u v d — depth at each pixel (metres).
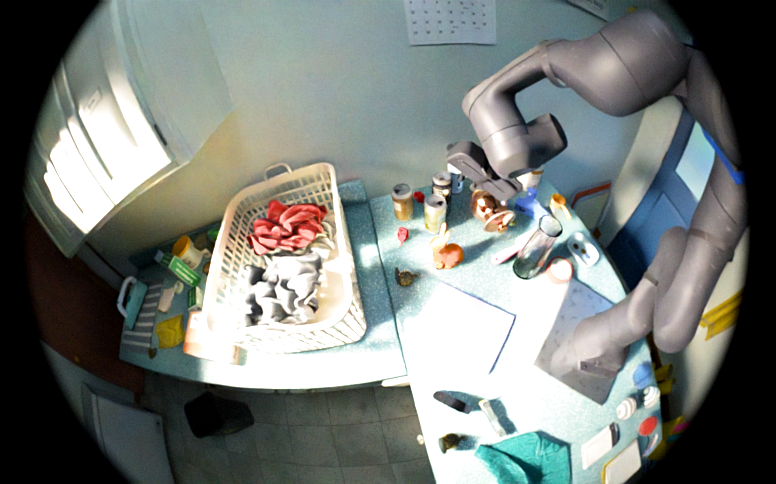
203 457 0.696
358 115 0.642
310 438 0.958
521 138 0.311
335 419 1.049
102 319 0.827
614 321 0.290
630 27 0.061
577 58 0.151
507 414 0.365
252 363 0.523
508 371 0.437
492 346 0.480
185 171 0.605
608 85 0.132
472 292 0.593
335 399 1.138
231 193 0.734
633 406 0.190
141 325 0.595
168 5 0.141
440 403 0.422
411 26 0.452
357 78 0.553
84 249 0.826
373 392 1.153
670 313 0.123
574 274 0.553
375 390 1.161
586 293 0.490
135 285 0.658
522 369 0.430
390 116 0.663
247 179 0.712
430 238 0.728
